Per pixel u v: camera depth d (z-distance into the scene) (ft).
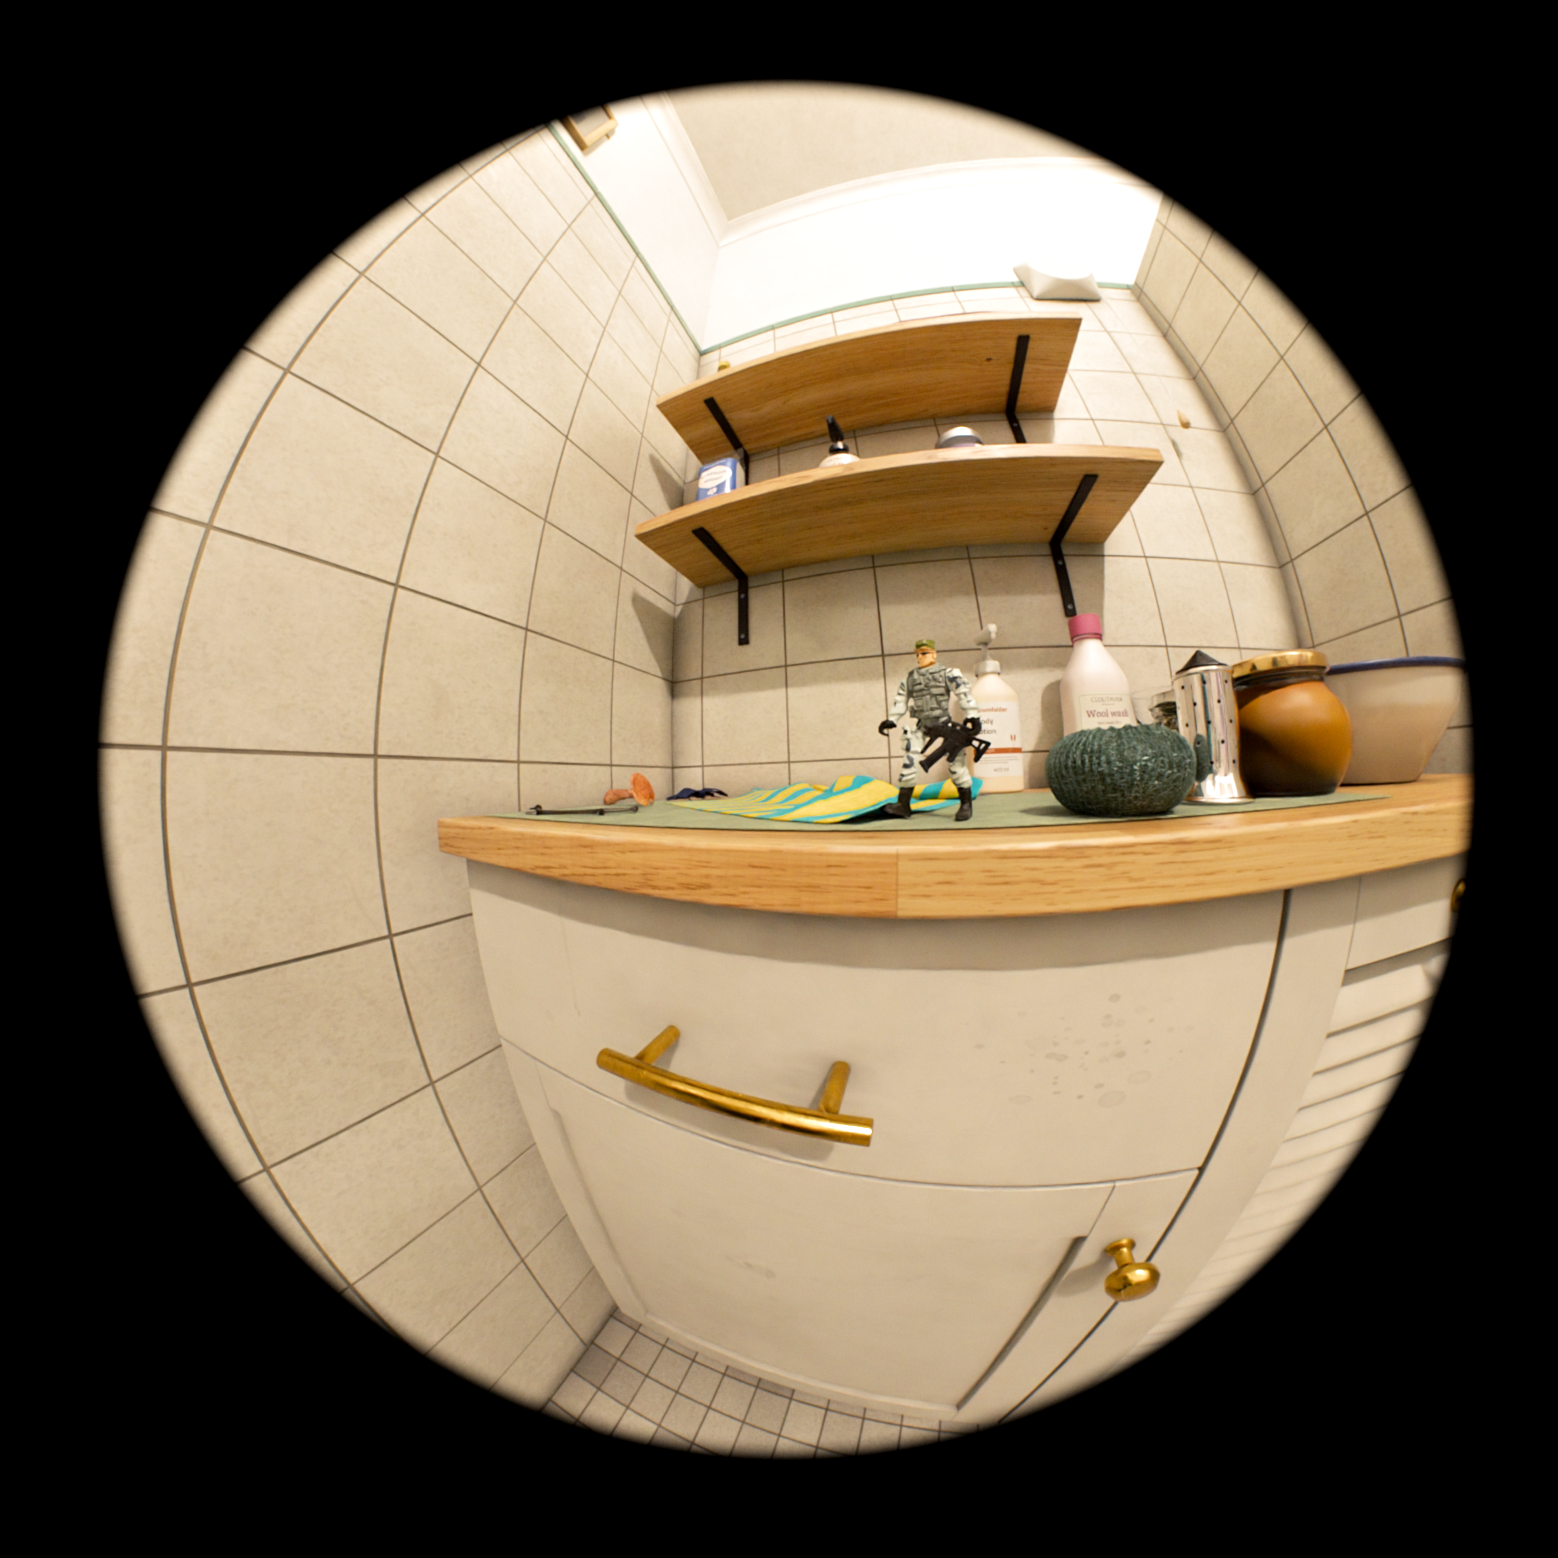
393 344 0.460
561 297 0.936
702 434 1.815
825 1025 0.512
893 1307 0.448
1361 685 0.345
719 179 1.533
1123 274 1.074
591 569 1.480
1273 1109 0.240
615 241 1.078
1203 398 1.058
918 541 1.639
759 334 2.061
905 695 0.667
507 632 1.107
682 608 2.148
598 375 1.294
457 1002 0.829
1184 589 1.257
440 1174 0.572
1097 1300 0.275
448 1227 0.504
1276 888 0.258
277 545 0.394
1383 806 0.202
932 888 0.411
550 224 0.695
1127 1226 0.301
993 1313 0.367
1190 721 0.495
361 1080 0.495
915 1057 0.467
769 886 0.474
